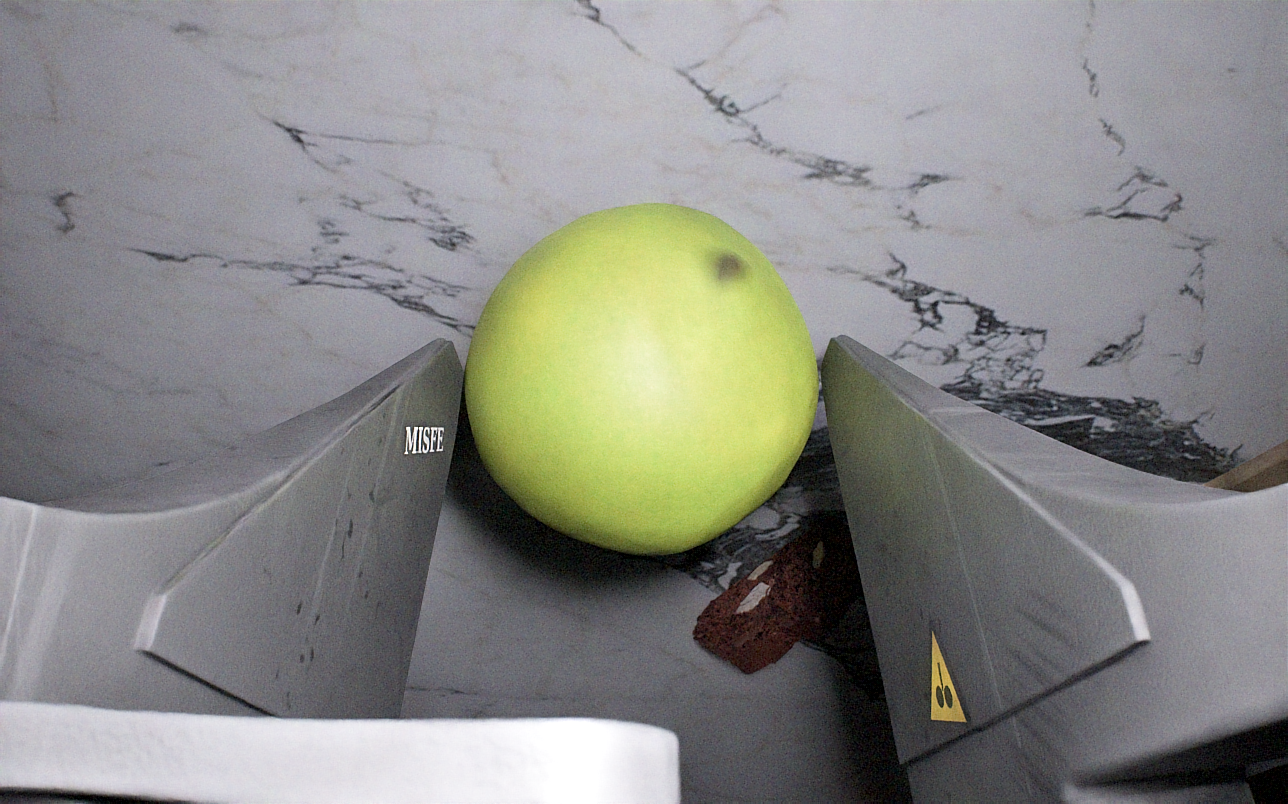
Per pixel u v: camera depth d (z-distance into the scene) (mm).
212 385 315
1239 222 282
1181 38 250
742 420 134
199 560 68
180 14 246
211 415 322
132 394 317
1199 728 55
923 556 106
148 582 62
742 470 137
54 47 249
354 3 246
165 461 333
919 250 289
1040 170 274
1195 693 55
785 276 293
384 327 303
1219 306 300
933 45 254
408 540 125
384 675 117
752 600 353
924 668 108
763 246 287
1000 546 84
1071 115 264
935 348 309
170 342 305
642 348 130
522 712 414
